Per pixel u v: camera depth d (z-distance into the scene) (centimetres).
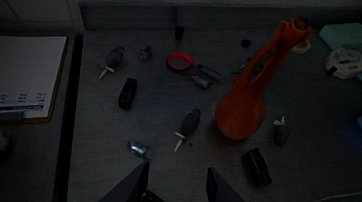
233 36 80.3
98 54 66.2
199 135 54.4
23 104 52.5
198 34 78.3
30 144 47.6
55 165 45.7
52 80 57.8
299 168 52.6
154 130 53.6
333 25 85.1
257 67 68.9
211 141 53.8
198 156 51.1
